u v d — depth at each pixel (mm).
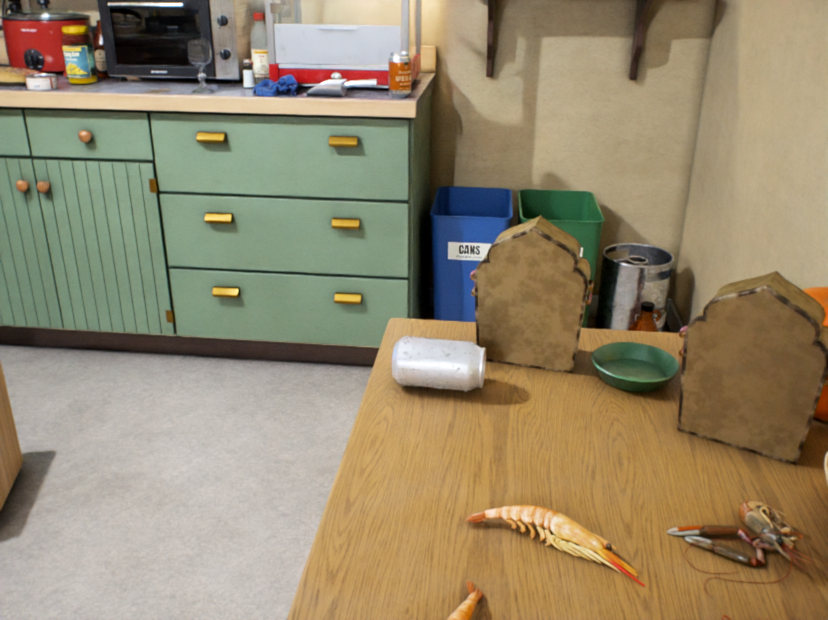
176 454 2273
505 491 894
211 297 2646
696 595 750
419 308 2837
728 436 974
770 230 2005
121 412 2479
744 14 2329
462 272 2683
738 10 2393
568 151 2911
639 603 740
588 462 945
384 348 1216
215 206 2516
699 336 951
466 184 3005
